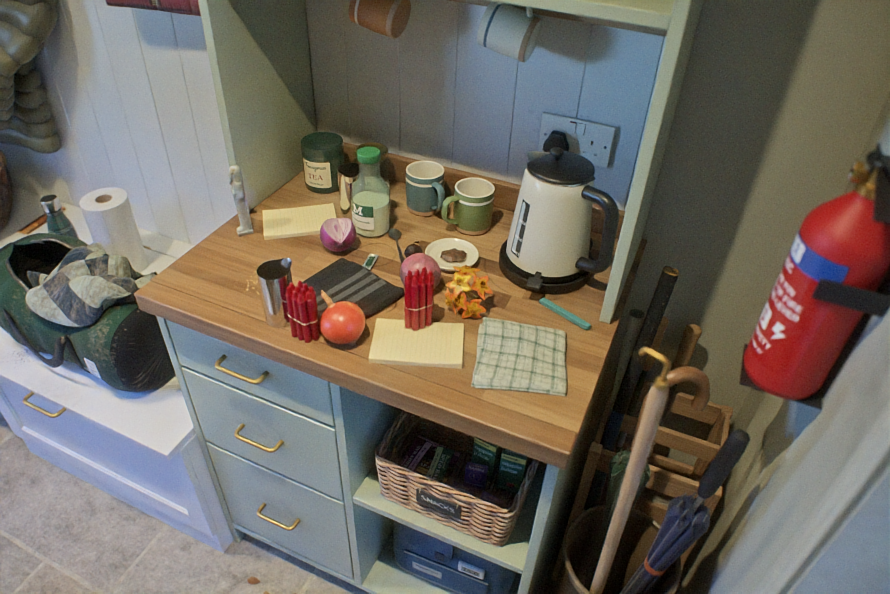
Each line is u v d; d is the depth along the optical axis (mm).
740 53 1063
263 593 1633
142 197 1946
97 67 1702
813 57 1020
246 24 1191
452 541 1252
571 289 1189
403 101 1376
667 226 1302
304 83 1417
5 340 1627
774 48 1037
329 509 1388
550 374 1020
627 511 967
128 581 1641
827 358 824
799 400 879
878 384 701
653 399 777
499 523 1183
